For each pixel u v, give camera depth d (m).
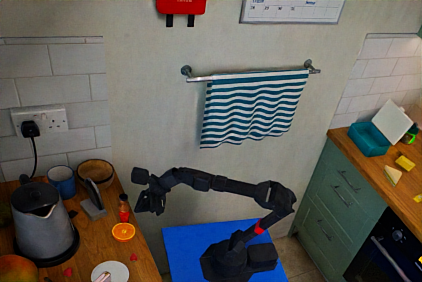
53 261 1.210
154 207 1.221
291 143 2.035
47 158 1.396
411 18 1.803
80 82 1.258
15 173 1.377
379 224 1.935
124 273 1.257
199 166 1.822
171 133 1.601
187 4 1.212
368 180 1.931
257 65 1.567
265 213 2.406
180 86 1.462
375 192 1.938
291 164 2.169
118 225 1.339
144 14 1.213
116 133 1.473
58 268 1.222
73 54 1.187
